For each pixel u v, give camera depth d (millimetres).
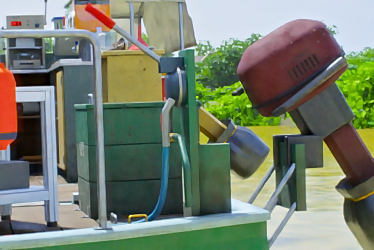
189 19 6168
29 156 7109
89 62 6026
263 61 3843
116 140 4056
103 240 3255
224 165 3629
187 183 3386
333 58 3894
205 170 3614
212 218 3502
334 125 3960
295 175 3863
